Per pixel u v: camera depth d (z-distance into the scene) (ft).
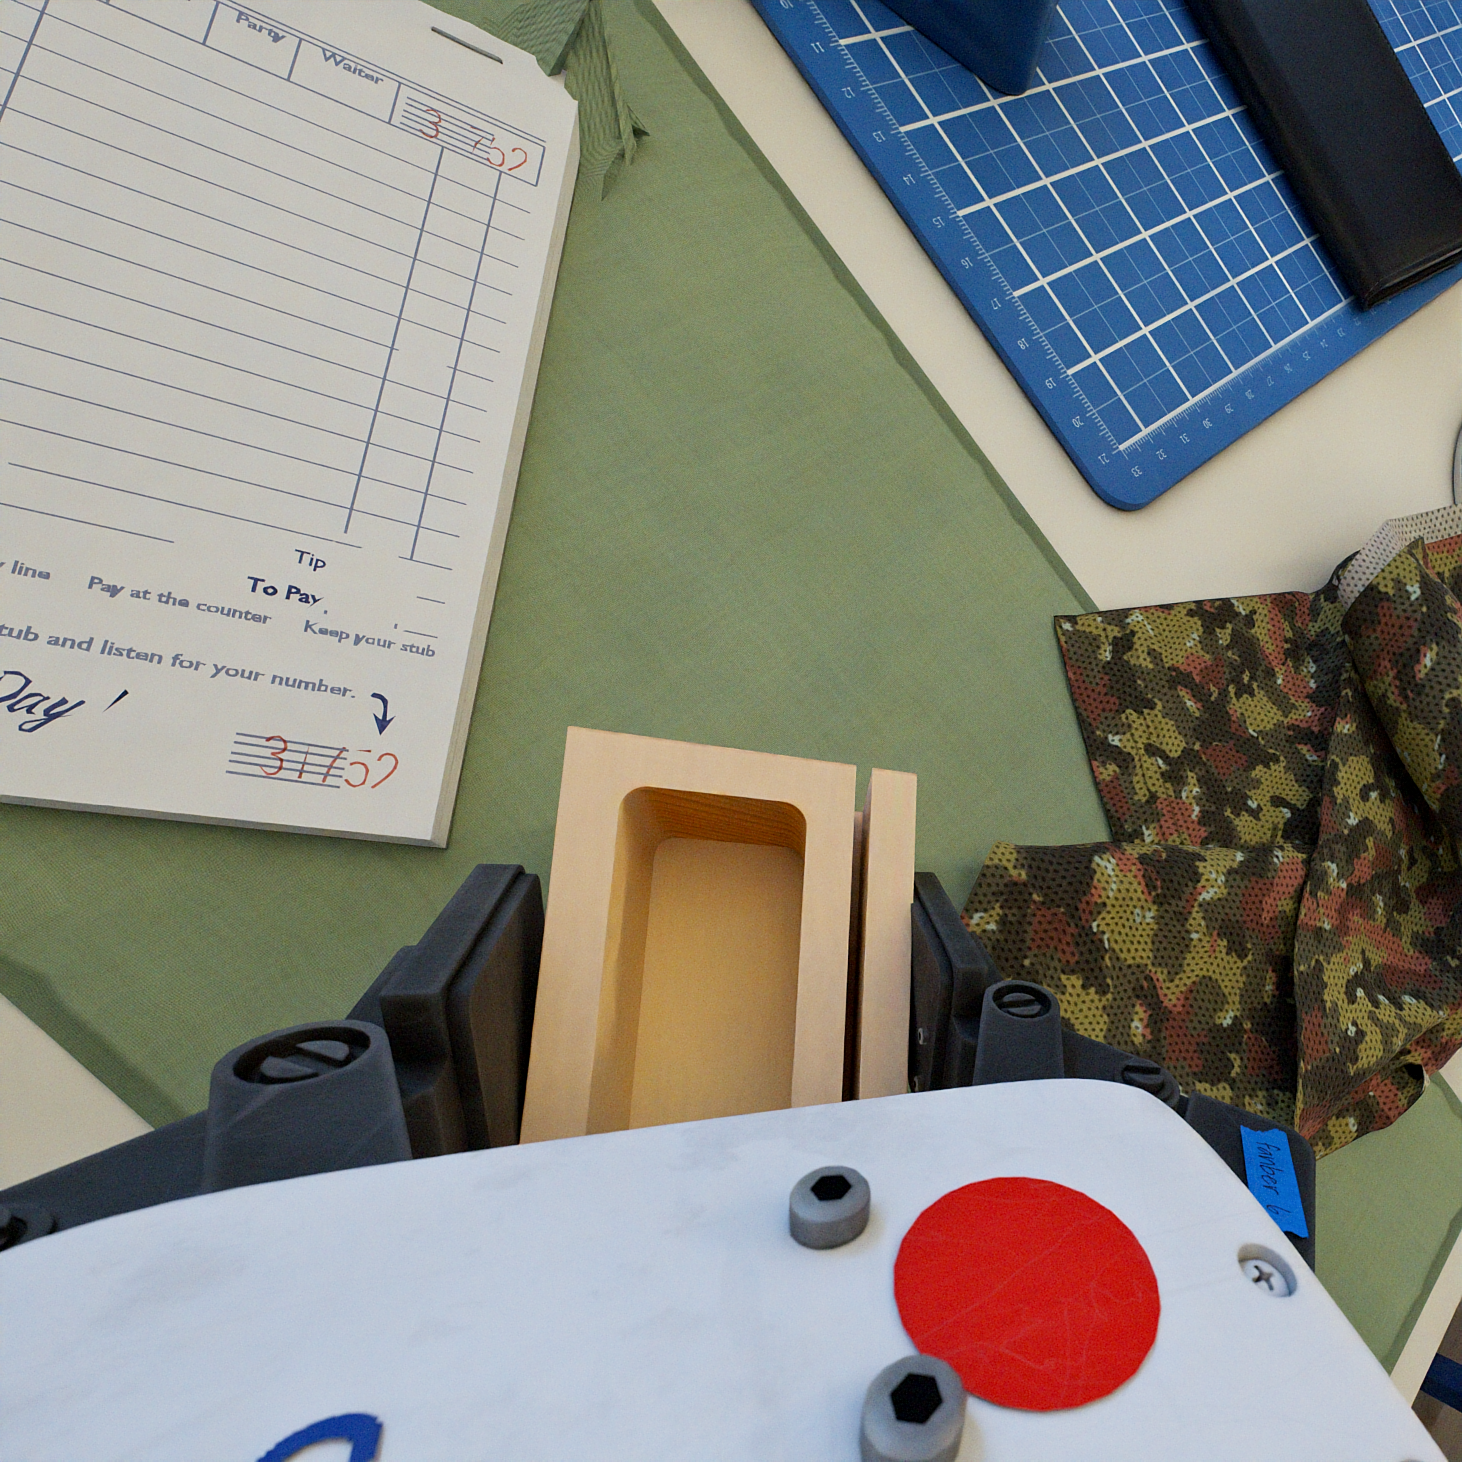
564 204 0.517
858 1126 0.217
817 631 0.561
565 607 0.491
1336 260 0.875
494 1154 0.184
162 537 0.392
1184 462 0.736
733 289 0.575
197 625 0.393
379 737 0.418
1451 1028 0.732
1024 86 0.715
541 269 0.495
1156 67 0.813
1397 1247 0.706
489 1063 0.289
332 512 0.425
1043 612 0.650
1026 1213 0.191
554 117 0.514
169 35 0.429
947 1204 0.188
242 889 0.402
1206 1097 0.353
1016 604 0.639
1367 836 0.697
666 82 0.576
